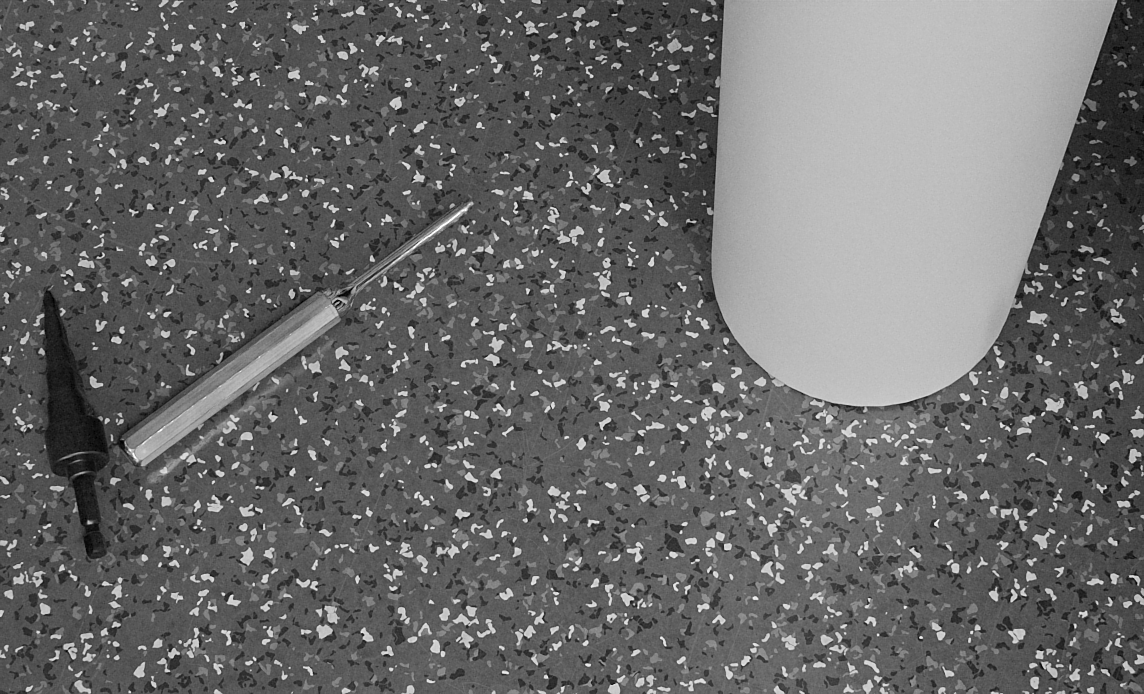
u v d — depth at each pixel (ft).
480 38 2.761
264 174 2.701
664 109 2.714
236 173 2.703
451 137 2.710
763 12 1.928
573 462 2.545
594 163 2.689
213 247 2.666
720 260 2.500
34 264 2.667
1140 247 2.621
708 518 2.514
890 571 2.482
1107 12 1.911
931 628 2.456
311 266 2.651
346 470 2.552
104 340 2.625
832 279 2.265
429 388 2.586
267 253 2.660
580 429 2.560
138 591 2.506
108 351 2.619
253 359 2.562
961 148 1.984
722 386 2.574
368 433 2.568
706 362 2.586
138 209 2.689
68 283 2.655
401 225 2.667
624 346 2.597
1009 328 2.588
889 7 1.782
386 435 2.566
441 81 2.740
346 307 2.599
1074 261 2.617
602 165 2.688
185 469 2.560
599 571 2.495
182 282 2.650
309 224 2.673
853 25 1.828
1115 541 2.485
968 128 1.950
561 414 2.568
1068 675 2.429
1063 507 2.503
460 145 2.705
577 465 2.544
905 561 2.486
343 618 2.485
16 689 2.467
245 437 2.572
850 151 2.015
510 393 2.580
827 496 2.519
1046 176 2.162
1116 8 2.746
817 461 2.535
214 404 2.551
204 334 2.623
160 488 2.552
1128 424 2.537
